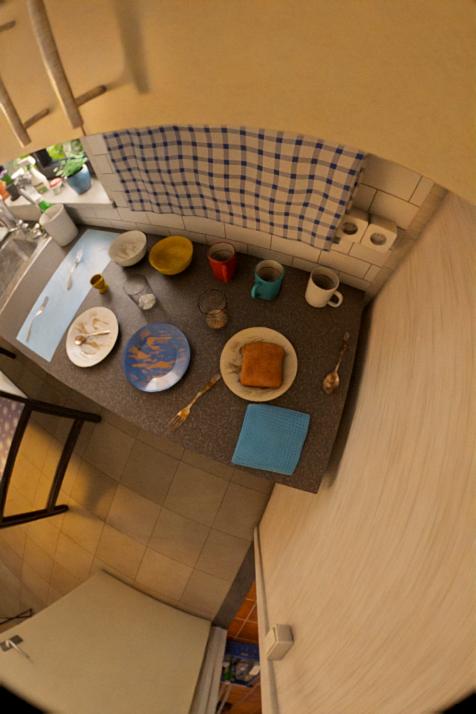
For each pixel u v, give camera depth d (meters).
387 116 0.089
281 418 0.565
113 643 0.459
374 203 0.443
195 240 0.799
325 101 0.097
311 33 0.057
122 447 1.389
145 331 0.666
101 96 0.115
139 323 0.694
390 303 0.573
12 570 0.872
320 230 0.495
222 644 0.727
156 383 0.614
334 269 0.691
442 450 0.229
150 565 1.086
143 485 1.299
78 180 0.692
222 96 0.112
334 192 0.398
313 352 0.648
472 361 0.226
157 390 0.599
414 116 0.080
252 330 0.656
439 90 0.056
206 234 0.753
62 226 0.775
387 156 0.114
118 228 0.862
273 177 0.420
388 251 0.543
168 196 0.549
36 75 0.077
